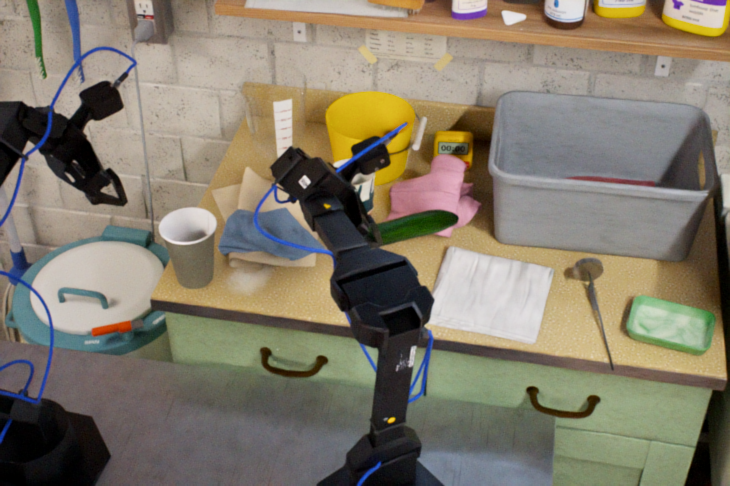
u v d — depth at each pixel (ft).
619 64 6.185
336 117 6.393
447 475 5.224
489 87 6.457
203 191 7.465
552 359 5.254
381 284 4.118
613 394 5.423
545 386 5.488
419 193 5.906
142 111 7.129
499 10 5.754
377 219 6.050
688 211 5.459
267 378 5.731
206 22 6.584
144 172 7.464
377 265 4.219
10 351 5.906
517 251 5.822
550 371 5.412
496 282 5.606
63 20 6.810
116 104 4.702
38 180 7.727
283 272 5.708
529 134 6.236
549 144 6.250
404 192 5.983
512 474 5.225
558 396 5.514
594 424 5.591
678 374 5.144
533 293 5.516
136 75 6.424
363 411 5.546
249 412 5.548
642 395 5.385
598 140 6.181
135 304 6.772
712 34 5.496
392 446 4.606
